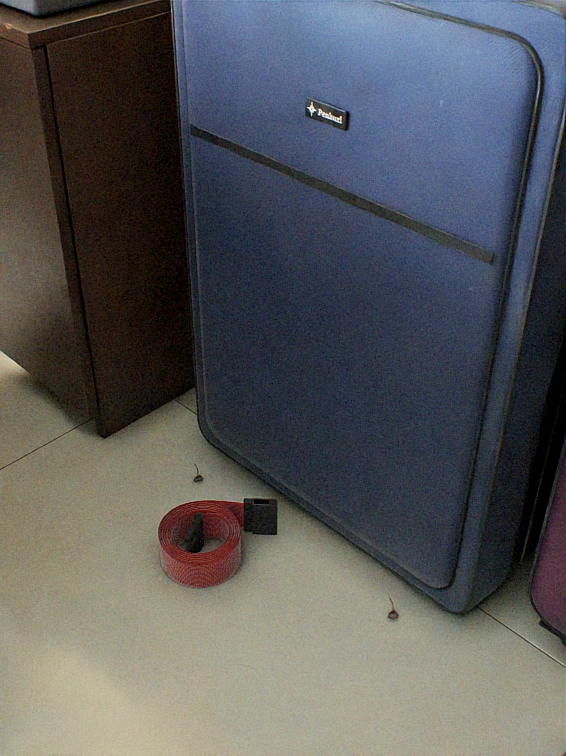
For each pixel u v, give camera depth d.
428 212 0.886
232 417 1.305
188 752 1.032
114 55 1.146
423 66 0.817
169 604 1.193
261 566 1.244
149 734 1.048
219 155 1.071
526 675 1.113
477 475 1.012
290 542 1.278
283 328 1.130
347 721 1.063
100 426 1.430
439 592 1.155
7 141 1.199
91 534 1.287
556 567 1.034
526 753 1.034
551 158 0.779
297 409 1.182
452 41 0.787
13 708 1.073
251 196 1.062
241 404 1.273
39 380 1.470
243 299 1.162
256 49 0.955
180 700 1.083
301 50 0.910
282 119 0.971
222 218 1.120
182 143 1.128
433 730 1.055
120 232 1.279
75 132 1.154
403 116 0.856
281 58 0.934
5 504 1.331
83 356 1.335
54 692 1.090
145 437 1.448
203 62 1.020
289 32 0.911
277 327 1.138
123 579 1.224
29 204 1.232
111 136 1.197
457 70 0.793
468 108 0.802
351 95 0.890
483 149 0.809
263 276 1.112
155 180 1.283
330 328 1.066
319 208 0.991
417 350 0.979
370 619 1.176
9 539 1.278
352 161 0.927
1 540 1.277
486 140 0.803
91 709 1.073
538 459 1.060
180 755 1.029
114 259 1.293
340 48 0.874
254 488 1.361
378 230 0.943
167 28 1.185
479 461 1.000
